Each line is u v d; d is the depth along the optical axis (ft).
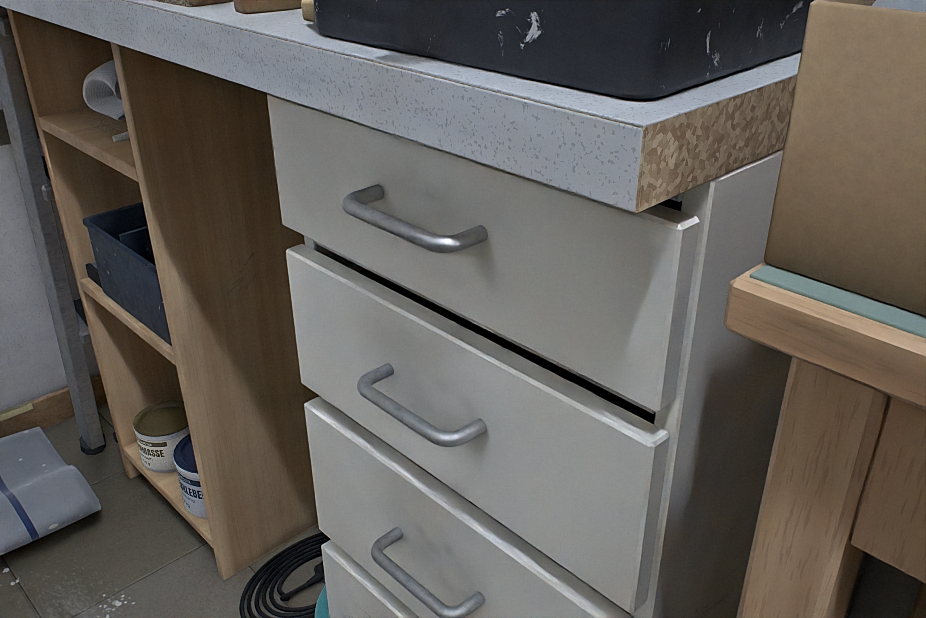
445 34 1.384
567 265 1.461
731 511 1.840
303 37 1.626
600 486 1.596
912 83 0.892
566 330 1.518
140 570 3.912
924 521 1.096
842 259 1.015
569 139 1.186
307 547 4.013
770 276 1.065
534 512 1.781
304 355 2.323
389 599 2.501
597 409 1.553
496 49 1.318
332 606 2.805
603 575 1.682
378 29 1.496
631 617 1.742
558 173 1.224
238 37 1.749
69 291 4.002
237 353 3.457
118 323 4.124
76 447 4.732
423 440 2.013
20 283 4.540
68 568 3.926
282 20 1.797
